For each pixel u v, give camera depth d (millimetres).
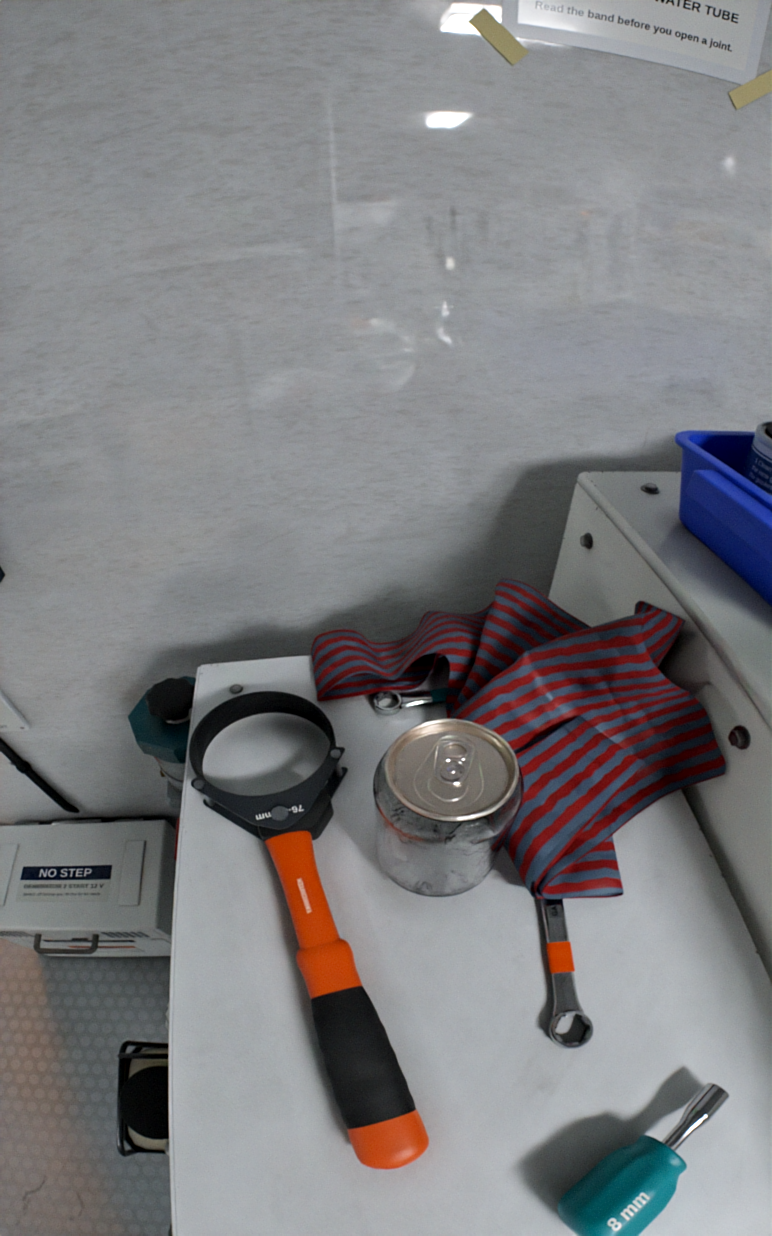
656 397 506
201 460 511
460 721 244
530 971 261
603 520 431
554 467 565
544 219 366
